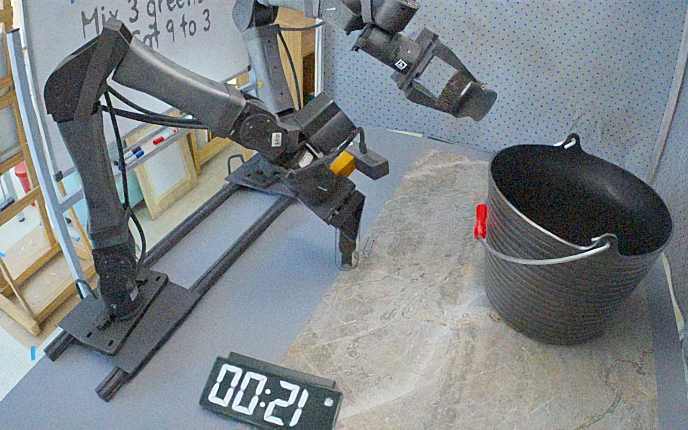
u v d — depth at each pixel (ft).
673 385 1.906
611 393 1.917
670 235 1.796
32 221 7.840
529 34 3.386
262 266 2.689
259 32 2.871
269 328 2.290
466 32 3.607
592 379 2.004
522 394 1.961
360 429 1.820
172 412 1.815
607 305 1.934
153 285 2.326
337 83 4.410
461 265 2.754
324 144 2.040
